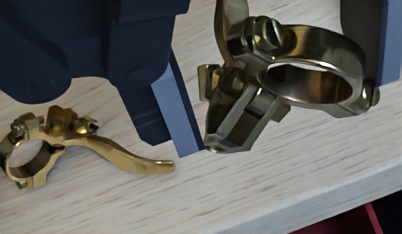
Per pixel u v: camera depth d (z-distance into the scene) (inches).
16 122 13.13
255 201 13.29
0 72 5.29
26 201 14.23
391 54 6.84
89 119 14.13
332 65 6.52
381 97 13.64
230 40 6.69
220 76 7.46
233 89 7.30
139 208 13.69
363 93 7.16
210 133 7.42
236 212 13.28
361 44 7.21
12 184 14.46
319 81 7.44
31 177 13.87
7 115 15.17
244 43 6.59
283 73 7.49
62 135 13.76
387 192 14.21
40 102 5.74
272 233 14.18
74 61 5.78
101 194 13.97
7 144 13.24
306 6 14.81
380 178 13.43
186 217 13.43
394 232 42.48
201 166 13.80
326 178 13.20
